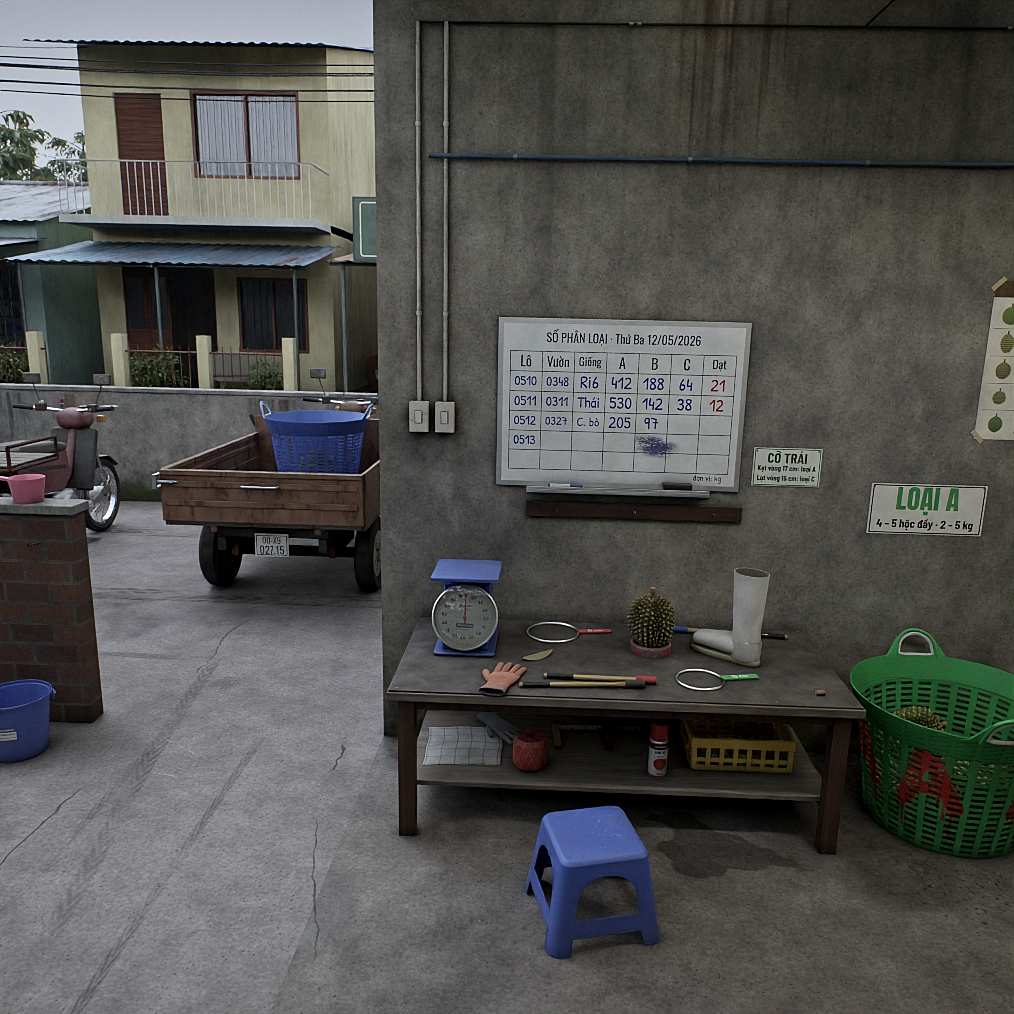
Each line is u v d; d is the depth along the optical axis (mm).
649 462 3223
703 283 3082
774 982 2263
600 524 3300
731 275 3072
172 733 3515
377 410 7442
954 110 2920
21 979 2215
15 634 3503
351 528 4769
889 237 3021
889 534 3263
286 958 2308
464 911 2505
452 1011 2144
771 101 2937
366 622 4827
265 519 4736
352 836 2851
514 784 2868
